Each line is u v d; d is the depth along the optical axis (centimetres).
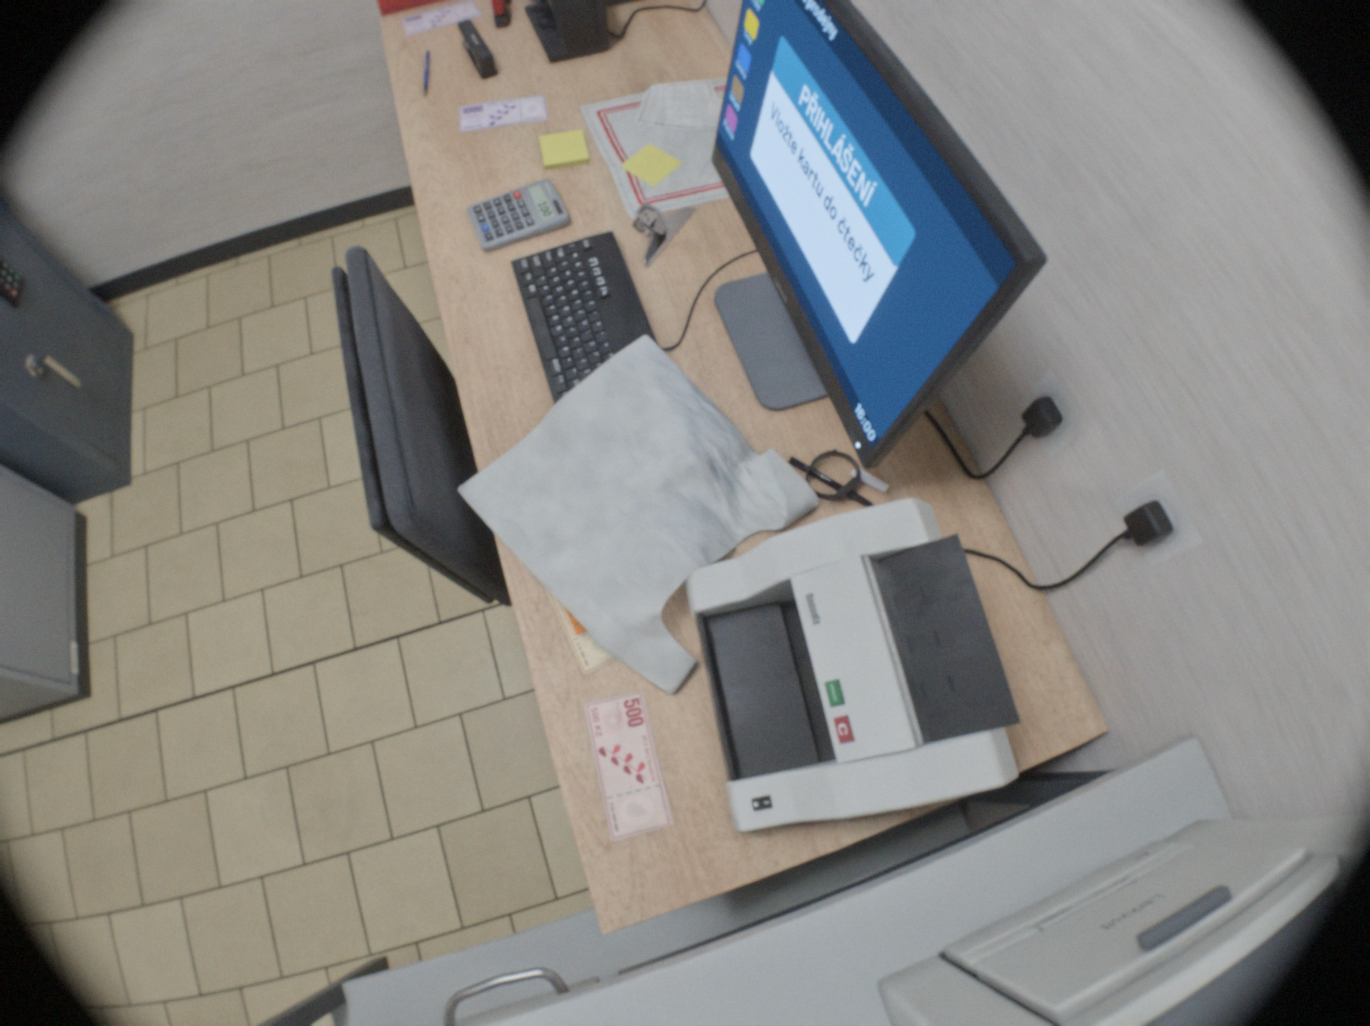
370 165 186.1
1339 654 46.0
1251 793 57.9
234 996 125.2
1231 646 57.3
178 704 147.7
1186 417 55.9
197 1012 123.2
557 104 115.3
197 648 152.7
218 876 134.3
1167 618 64.6
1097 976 38.7
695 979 54.9
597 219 105.0
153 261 185.5
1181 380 55.3
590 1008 53.9
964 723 61.2
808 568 68.9
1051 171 61.9
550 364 92.4
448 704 149.6
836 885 117.6
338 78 159.4
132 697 147.8
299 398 178.1
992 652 61.1
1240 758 58.7
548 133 112.4
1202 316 51.2
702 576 77.1
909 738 59.6
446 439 94.6
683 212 104.9
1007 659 80.5
